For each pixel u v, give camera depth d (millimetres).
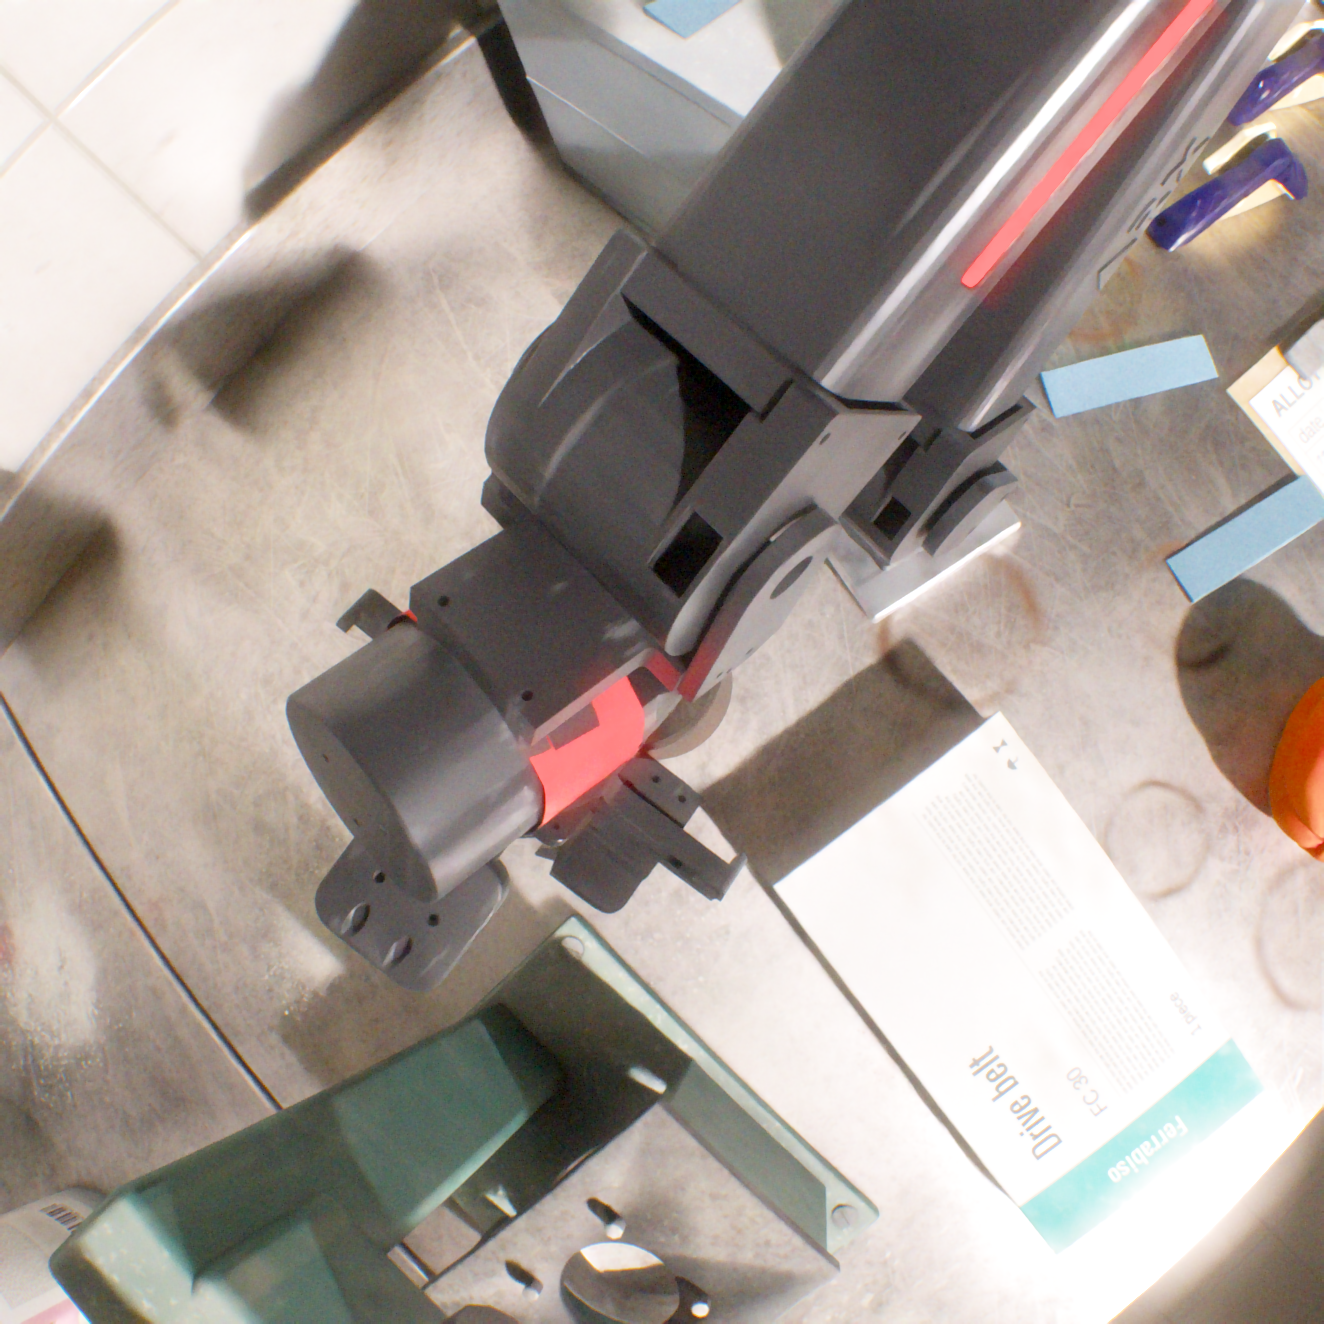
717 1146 357
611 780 340
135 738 508
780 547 202
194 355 494
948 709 456
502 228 526
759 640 246
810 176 170
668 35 335
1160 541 455
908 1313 412
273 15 369
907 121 159
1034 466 468
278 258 489
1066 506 463
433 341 519
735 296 183
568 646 232
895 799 413
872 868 410
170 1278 163
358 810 240
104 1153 474
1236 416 458
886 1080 433
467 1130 318
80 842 504
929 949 401
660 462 193
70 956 494
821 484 204
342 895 287
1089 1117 380
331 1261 199
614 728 250
